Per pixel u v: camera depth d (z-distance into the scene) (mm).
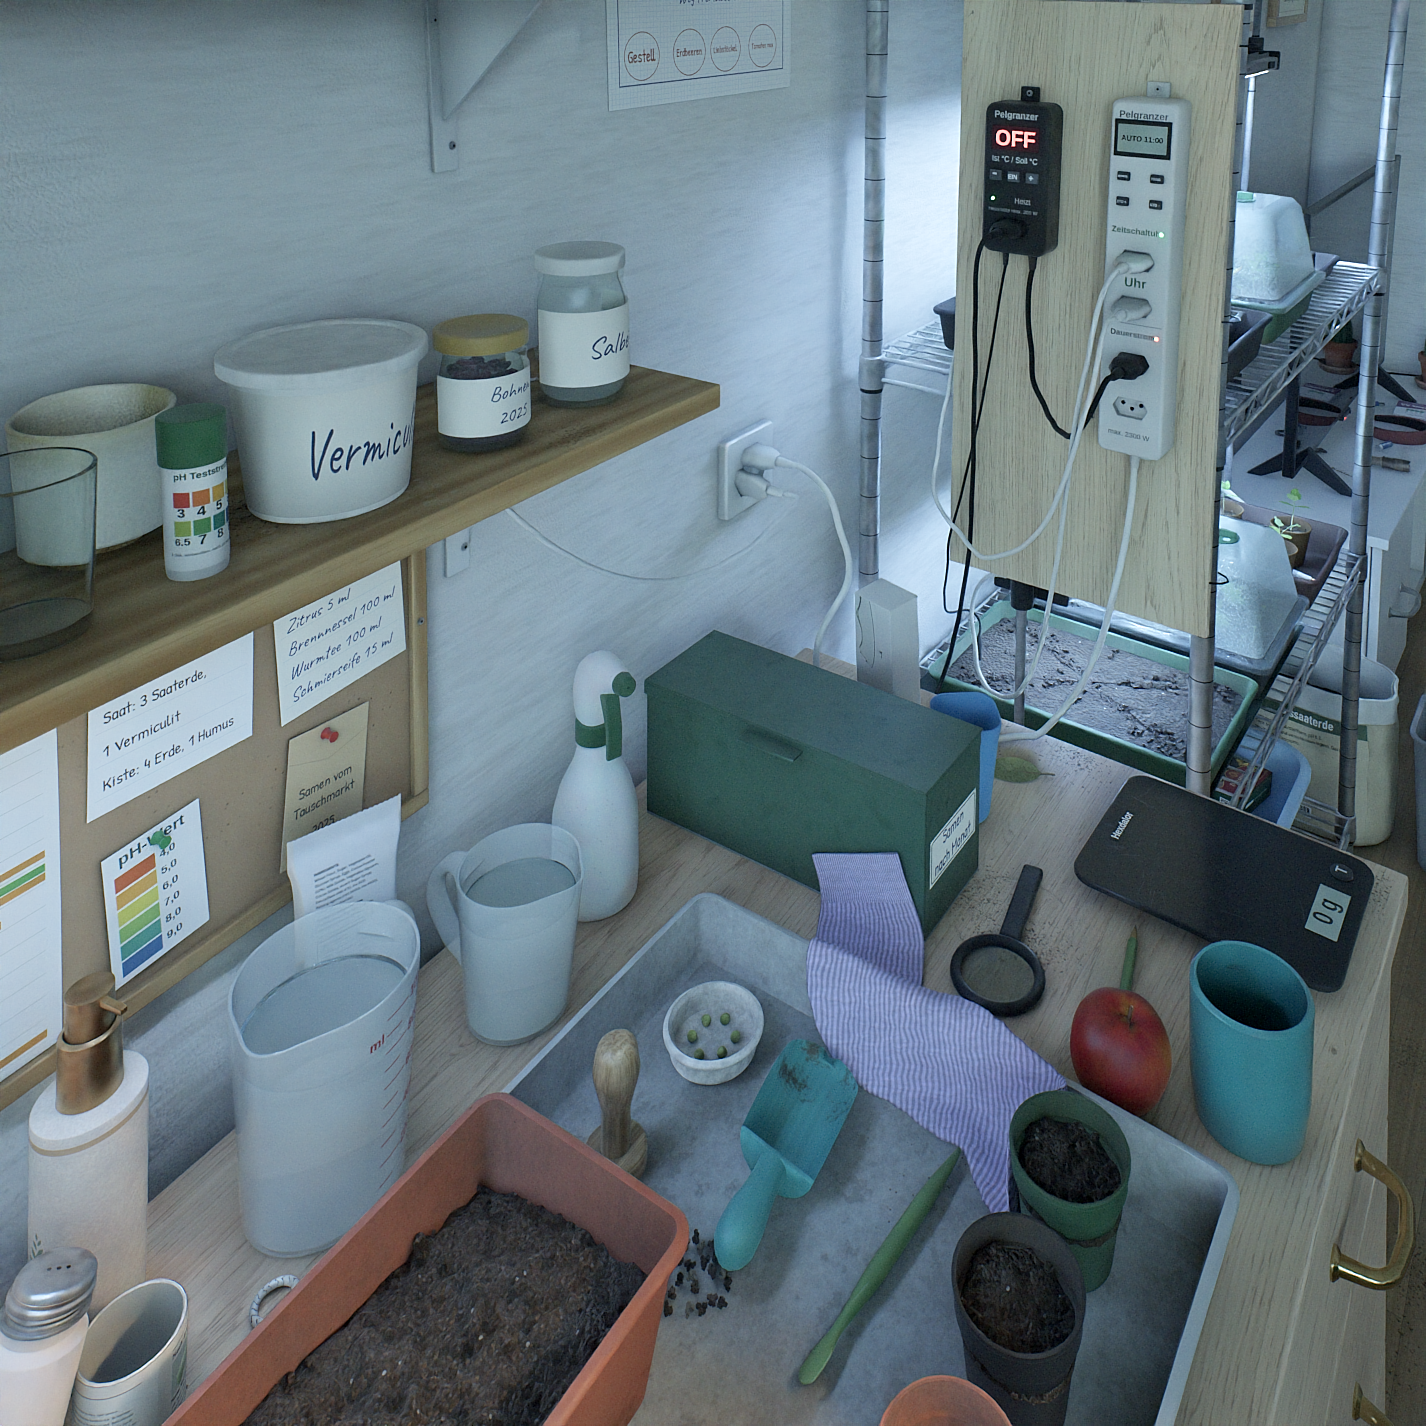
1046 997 1074
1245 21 1298
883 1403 806
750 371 1444
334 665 1004
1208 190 1316
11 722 628
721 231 1372
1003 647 1768
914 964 1095
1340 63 3605
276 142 926
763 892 1176
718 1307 849
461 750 1139
